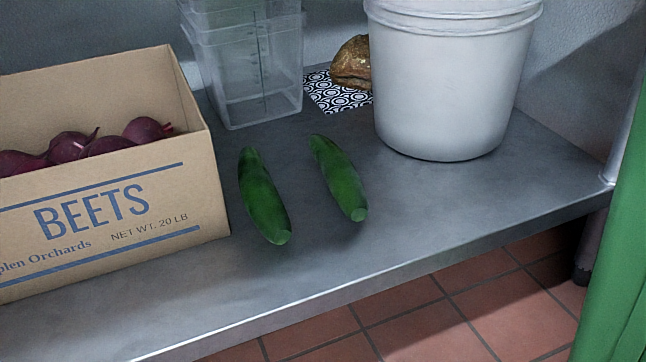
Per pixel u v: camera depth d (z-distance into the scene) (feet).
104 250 1.989
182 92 2.512
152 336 1.795
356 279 1.965
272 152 2.726
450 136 2.450
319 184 2.474
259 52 2.693
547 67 2.967
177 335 1.793
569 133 2.946
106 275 2.048
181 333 1.800
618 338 1.692
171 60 2.645
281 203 2.187
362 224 2.222
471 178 2.453
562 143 2.659
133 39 3.233
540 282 2.829
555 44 2.864
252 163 2.382
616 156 2.287
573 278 2.784
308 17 3.620
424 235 2.146
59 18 3.003
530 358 2.449
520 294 2.768
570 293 2.756
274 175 2.553
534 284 2.819
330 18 3.691
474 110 2.361
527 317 2.643
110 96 2.645
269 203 2.134
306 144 2.774
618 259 1.584
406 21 2.165
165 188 1.947
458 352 2.496
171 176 1.929
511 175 2.456
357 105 3.085
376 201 2.346
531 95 3.154
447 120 2.391
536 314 2.655
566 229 3.163
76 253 1.947
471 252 2.158
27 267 1.896
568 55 2.799
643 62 2.047
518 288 2.802
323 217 2.273
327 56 3.851
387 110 2.551
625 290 1.596
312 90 3.274
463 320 2.648
